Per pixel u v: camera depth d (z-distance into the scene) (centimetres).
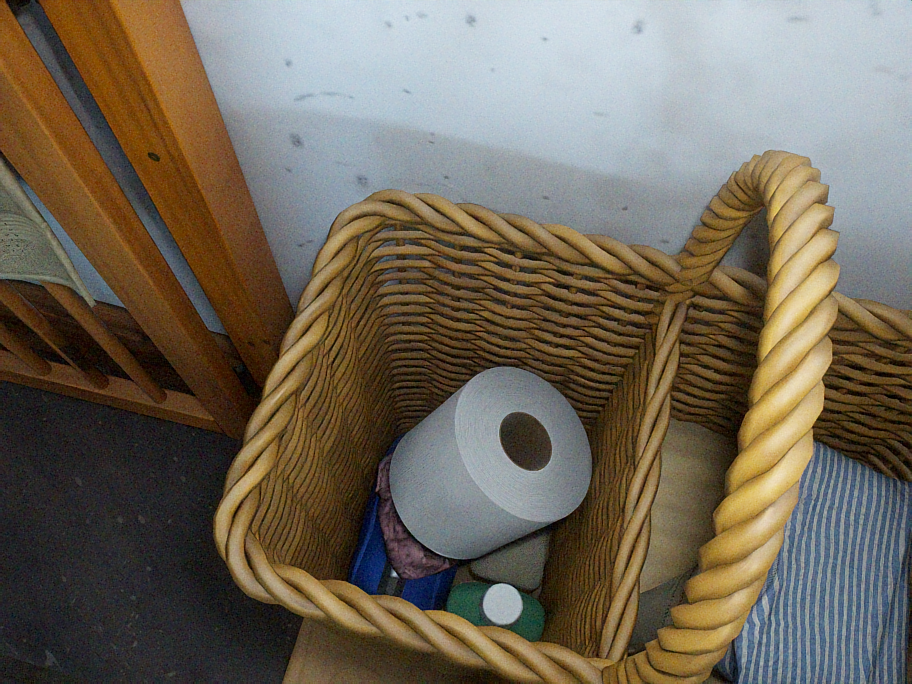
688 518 52.6
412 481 52.2
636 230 45.9
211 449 94.7
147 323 60.8
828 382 45.1
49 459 93.7
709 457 54.4
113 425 95.8
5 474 92.8
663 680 23.9
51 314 85.7
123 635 85.6
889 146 35.1
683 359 47.0
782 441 19.7
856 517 45.0
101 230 47.7
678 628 22.9
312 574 52.8
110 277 54.2
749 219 32.5
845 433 50.0
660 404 37.9
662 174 40.9
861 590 43.6
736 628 21.5
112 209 46.5
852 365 46.4
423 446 51.4
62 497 91.8
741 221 32.4
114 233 47.7
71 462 93.7
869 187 37.7
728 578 20.5
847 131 35.0
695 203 42.3
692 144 38.4
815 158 37.0
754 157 28.4
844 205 39.3
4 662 84.4
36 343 97.6
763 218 41.8
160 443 94.9
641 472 36.4
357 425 55.0
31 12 43.2
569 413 53.7
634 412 43.5
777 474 19.7
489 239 40.1
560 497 49.7
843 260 43.1
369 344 50.7
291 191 52.5
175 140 42.2
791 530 44.5
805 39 31.4
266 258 60.0
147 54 37.2
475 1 34.2
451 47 37.0
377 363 54.9
